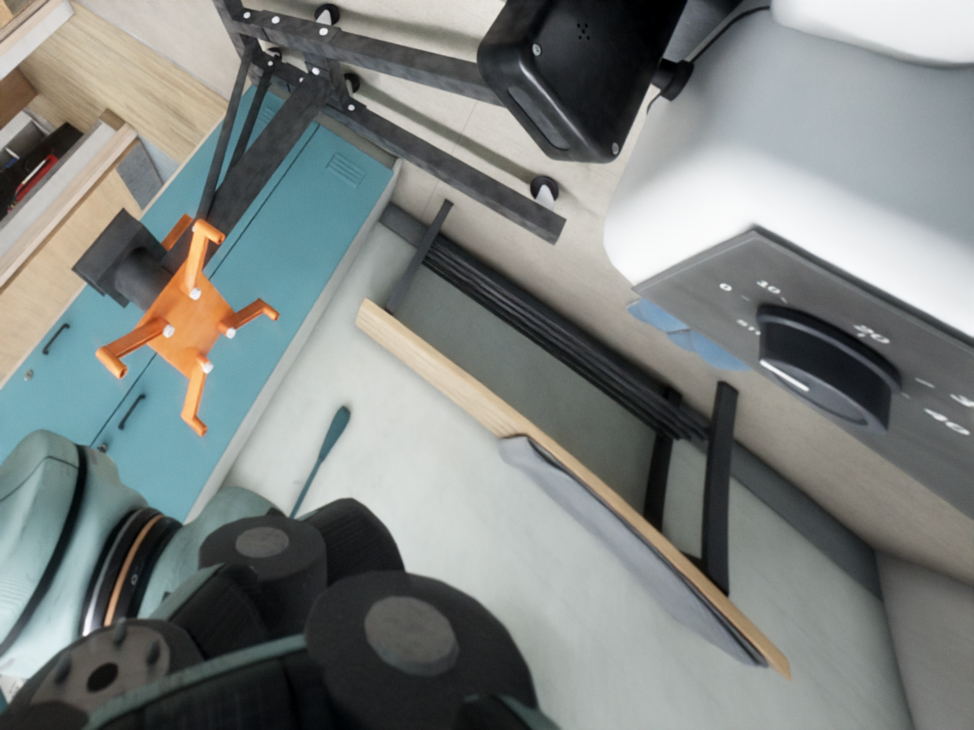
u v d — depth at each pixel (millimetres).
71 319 1909
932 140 205
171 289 1326
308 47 1682
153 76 3367
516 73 226
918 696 1920
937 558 1871
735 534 2029
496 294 2106
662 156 247
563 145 240
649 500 1998
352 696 69
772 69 223
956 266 189
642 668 1902
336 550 131
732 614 1677
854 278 197
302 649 74
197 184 2131
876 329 203
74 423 1765
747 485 2071
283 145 1657
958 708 1861
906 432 232
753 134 209
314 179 2131
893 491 1774
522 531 1997
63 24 3392
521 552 1976
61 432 1756
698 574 1697
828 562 2029
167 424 1756
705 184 214
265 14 1805
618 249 270
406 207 2474
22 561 416
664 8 266
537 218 1615
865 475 1799
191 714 68
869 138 205
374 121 1829
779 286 214
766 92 218
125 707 71
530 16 233
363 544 135
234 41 1962
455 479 2055
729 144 212
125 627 100
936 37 210
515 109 241
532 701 71
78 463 459
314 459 2086
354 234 2027
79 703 92
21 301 4435
